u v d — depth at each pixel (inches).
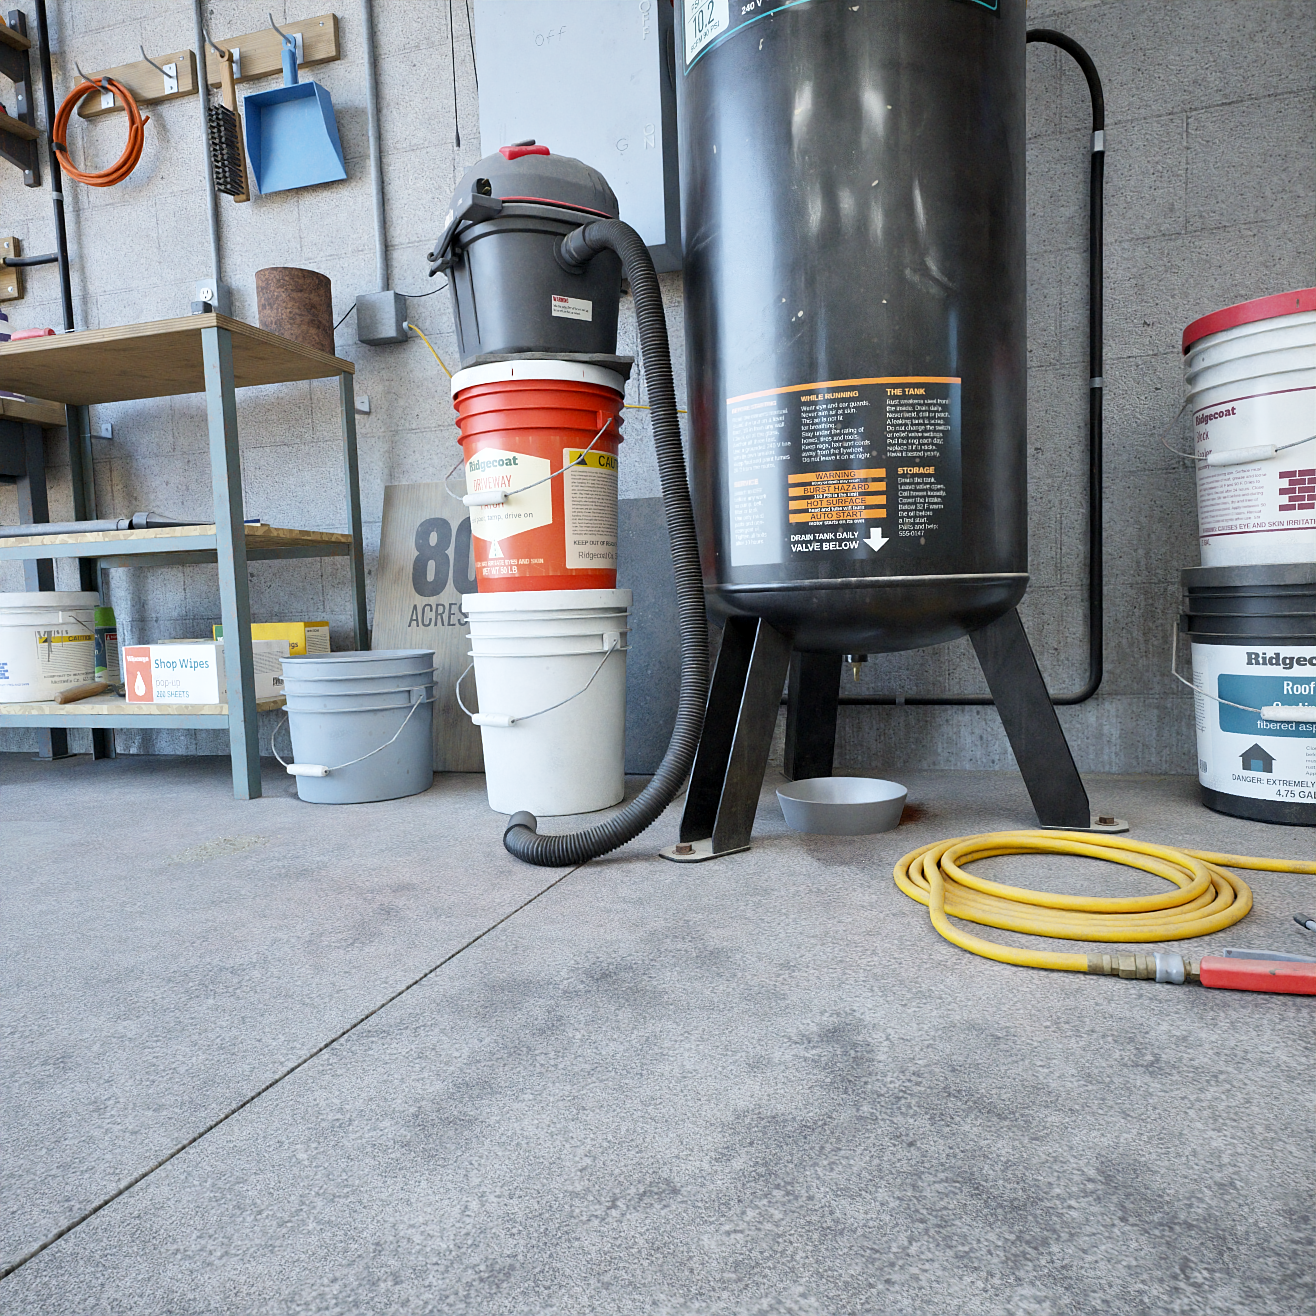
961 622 51.67
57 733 95.96
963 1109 25.50
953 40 47.67
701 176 52.67
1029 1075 27.16
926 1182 22.43
